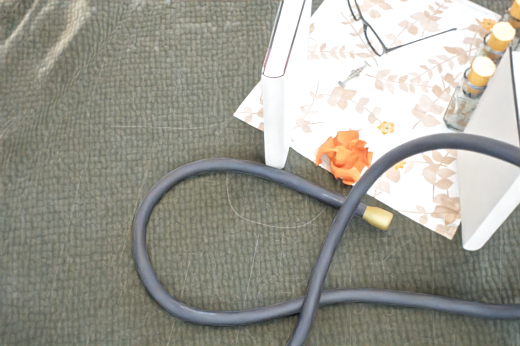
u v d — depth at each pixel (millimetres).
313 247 810
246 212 833
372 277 789
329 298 763
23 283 804
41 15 987
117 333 773
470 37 935
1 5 994
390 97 898
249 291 789
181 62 940
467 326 755
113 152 880
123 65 942
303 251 808
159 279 801
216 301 785
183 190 851
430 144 663
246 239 818
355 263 798
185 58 942
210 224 829
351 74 913
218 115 898
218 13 975
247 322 760
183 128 892
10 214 848
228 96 911
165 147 880
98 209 845
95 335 772
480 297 769
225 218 831
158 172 864
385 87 905
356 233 814
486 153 615
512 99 640
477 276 782
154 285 779
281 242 815
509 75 654
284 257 806
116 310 785
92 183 862
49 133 899
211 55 943
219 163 847
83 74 940
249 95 909
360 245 807
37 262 816
